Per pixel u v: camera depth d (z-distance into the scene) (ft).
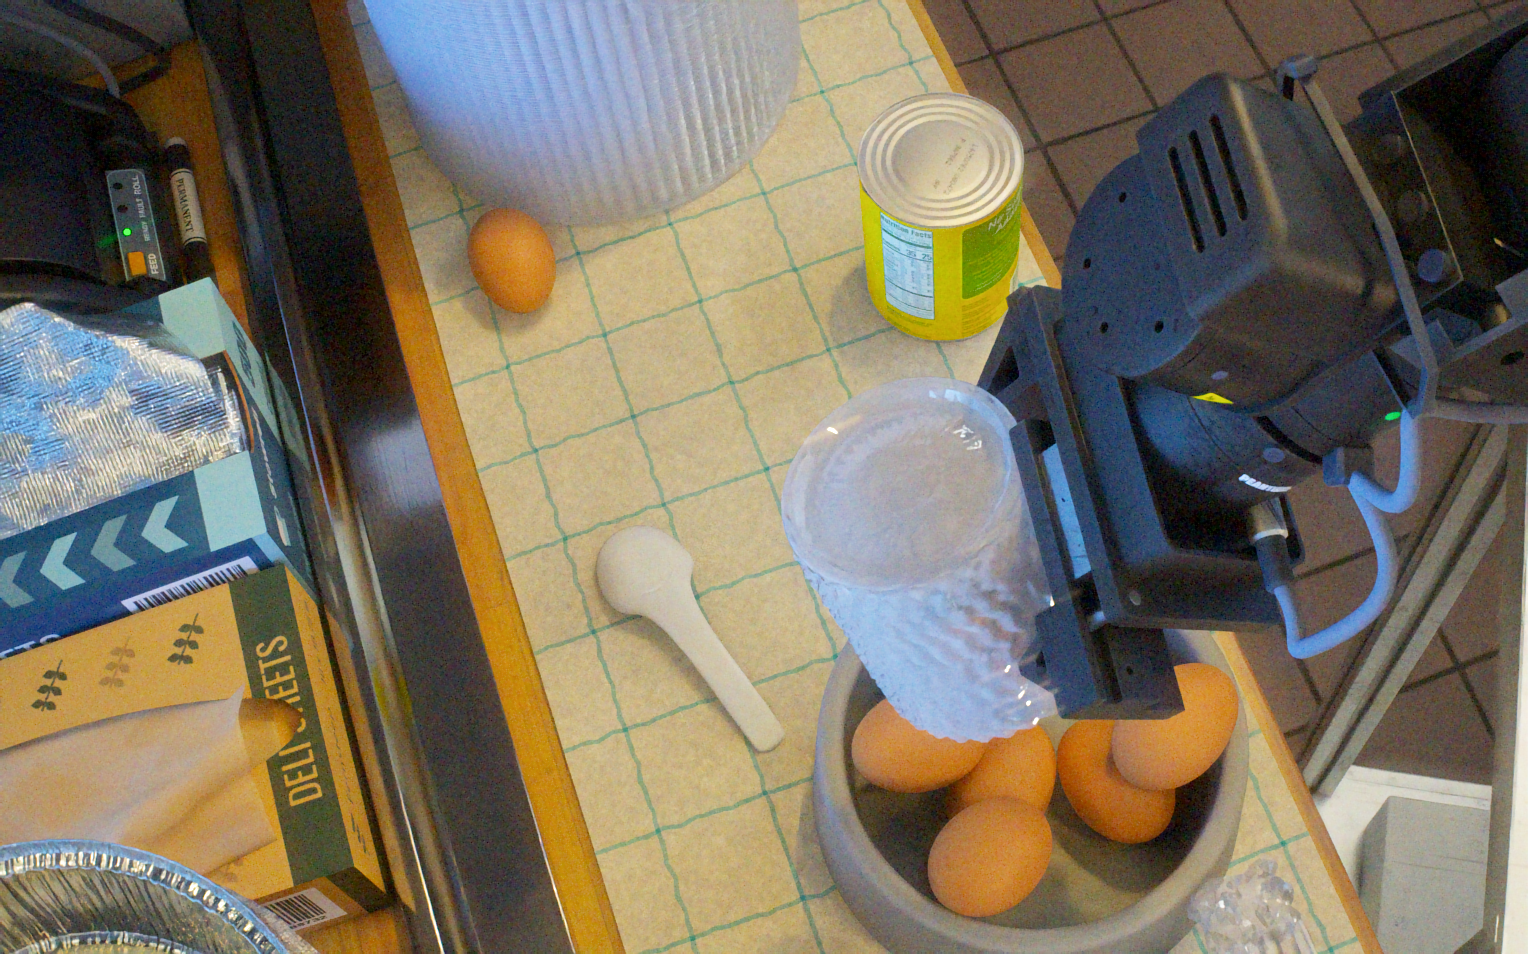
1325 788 5.560
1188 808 2.540
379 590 2.863
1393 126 1.433
